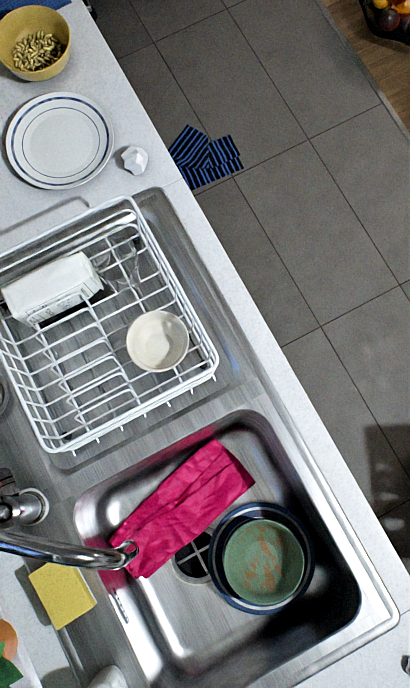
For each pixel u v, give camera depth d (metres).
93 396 1.068
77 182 1.131
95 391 1.070
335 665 0.970
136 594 1.141
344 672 0.968
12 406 1.059
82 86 1.191
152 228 1.133
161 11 2.268
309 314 2.020
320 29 2.245
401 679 0.965
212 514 1.174
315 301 2.029
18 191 1.146
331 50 2.226
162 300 1.103
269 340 1.082
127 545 0.753
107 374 1.051
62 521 1.018
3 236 1.128
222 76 2.208
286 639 1.058
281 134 2.158
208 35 2.244
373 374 1.976
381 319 2.014
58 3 1.227
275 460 1.175
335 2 2.269
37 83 1.194
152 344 1.053
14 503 0.901
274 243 2.073
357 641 0.974
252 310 1.094
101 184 1.148
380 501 1.893
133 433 1.054
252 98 2.189
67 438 1.034
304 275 2.048
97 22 2.260
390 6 2.130
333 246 2.069
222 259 1.114
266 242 2.074
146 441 1.045
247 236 2.079
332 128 2.161
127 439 1.051
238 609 1.155
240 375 1.067
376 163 2.131
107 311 1.100
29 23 1.182
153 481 1.203
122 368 1.055
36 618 0.989
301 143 2.151
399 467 1.914
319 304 2.027
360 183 2.116
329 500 1.020
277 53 2.226
